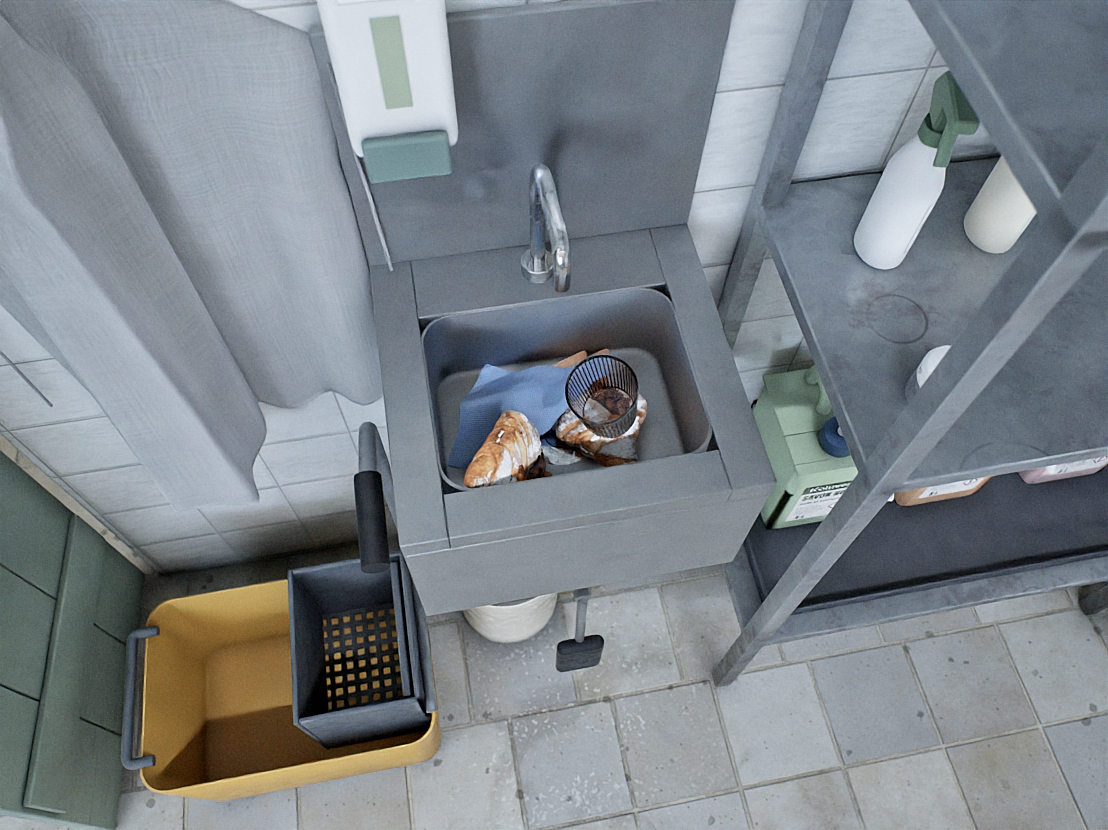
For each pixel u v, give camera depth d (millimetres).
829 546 1013
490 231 1036
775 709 1640
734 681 1664
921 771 1590
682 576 1769
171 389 948
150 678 1372
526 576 1024
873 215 969
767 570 1454
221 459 1082
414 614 1348
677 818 1544
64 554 1419
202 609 1470
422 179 945
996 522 1505
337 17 686
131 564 1671
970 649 1702
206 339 1023
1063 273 582
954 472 883
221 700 1580
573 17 807
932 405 744
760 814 1549
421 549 891
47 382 1147
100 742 1482
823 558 1050
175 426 1033
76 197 782
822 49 868
